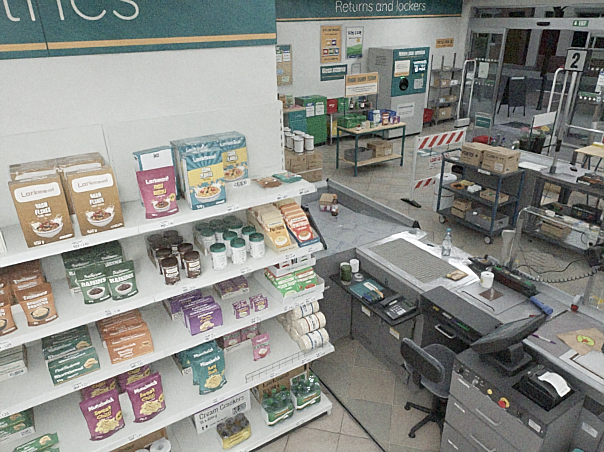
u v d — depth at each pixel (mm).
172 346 2433
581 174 5176
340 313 3750
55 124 2155
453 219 5799
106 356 2370
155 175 2178
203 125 2530
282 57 8814
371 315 3577
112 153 2325
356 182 7580
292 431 3073
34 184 1896
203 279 2372
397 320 2978
